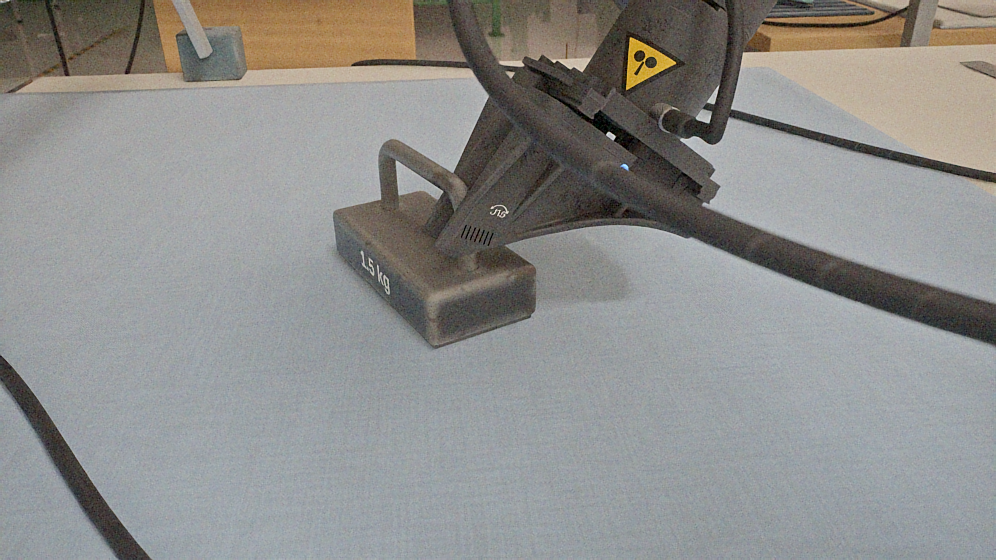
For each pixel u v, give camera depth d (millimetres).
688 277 434
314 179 576
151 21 6082
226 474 298
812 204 524
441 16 6128
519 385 347
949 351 366
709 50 348
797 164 592
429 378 352
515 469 299
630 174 159
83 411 334
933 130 663
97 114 734
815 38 1275
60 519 279
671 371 355
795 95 764
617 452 307
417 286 367
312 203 535
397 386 347
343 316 401
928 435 313
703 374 352
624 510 279
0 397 343
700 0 342
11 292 428
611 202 374
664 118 340
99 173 593
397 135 667
